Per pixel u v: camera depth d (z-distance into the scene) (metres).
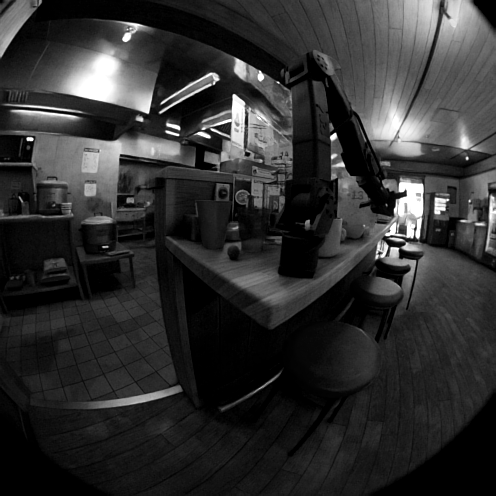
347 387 0.219
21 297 0.731
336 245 0.319
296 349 0.376
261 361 0.736
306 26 0.853
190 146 4.601
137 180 4.249
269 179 0.719
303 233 0.239
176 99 2.112
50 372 0.325
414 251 1.147
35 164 1.015
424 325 0.772
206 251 0.360
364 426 0.246
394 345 0.732
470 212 1.890
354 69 1.228
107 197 1.868
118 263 1.956
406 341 0.712
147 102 1.528
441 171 2.886
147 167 4.453
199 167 6.051
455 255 2.051
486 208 1.329
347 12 0.571
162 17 0.590
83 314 0.992
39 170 1.096
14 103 0.580
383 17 0.453
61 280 1.041
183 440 0.291
